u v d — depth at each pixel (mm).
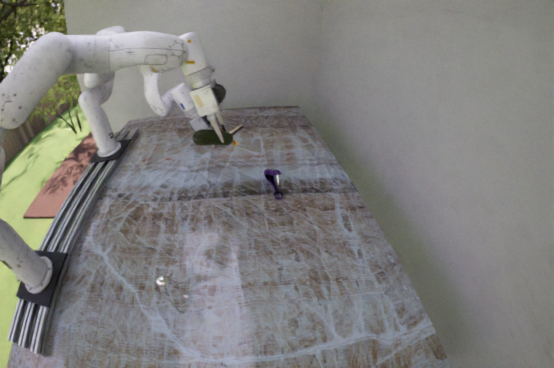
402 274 488
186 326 385
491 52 297
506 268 300
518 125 274
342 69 1075
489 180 372
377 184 891
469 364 317
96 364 265
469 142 426
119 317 370
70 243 475
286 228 617
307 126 1148
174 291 447
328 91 1298
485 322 320
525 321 202
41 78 204
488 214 374
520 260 264
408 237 695
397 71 666
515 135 287
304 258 540
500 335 258
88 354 276
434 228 569
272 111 1301
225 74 1359
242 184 763
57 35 198
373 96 844
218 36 1188
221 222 626
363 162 994
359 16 809
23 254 294
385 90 757
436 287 536
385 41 689
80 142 3231
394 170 767
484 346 294
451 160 495
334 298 451
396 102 706
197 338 367
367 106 902
